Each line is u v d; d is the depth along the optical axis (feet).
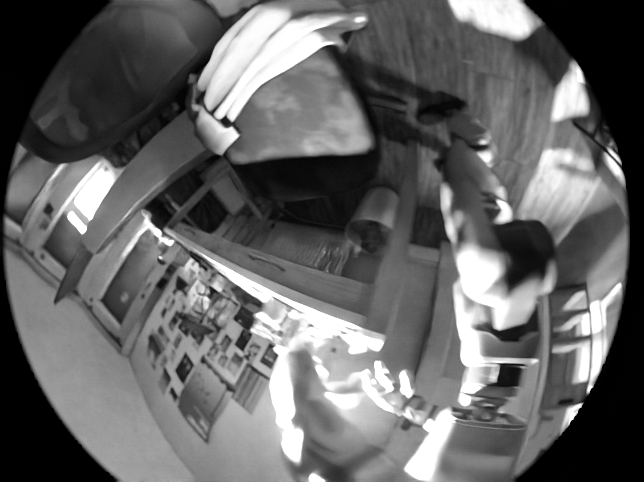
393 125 2.014
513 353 0.311
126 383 2.419
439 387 1.638
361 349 1.718
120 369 2.693
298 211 4.721
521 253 0.316
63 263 2.398
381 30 1.046
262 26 0.482
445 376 1.726
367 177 1.146
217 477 1.140
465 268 0.498
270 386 2.659
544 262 0.254
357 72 1.615
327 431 0.276
